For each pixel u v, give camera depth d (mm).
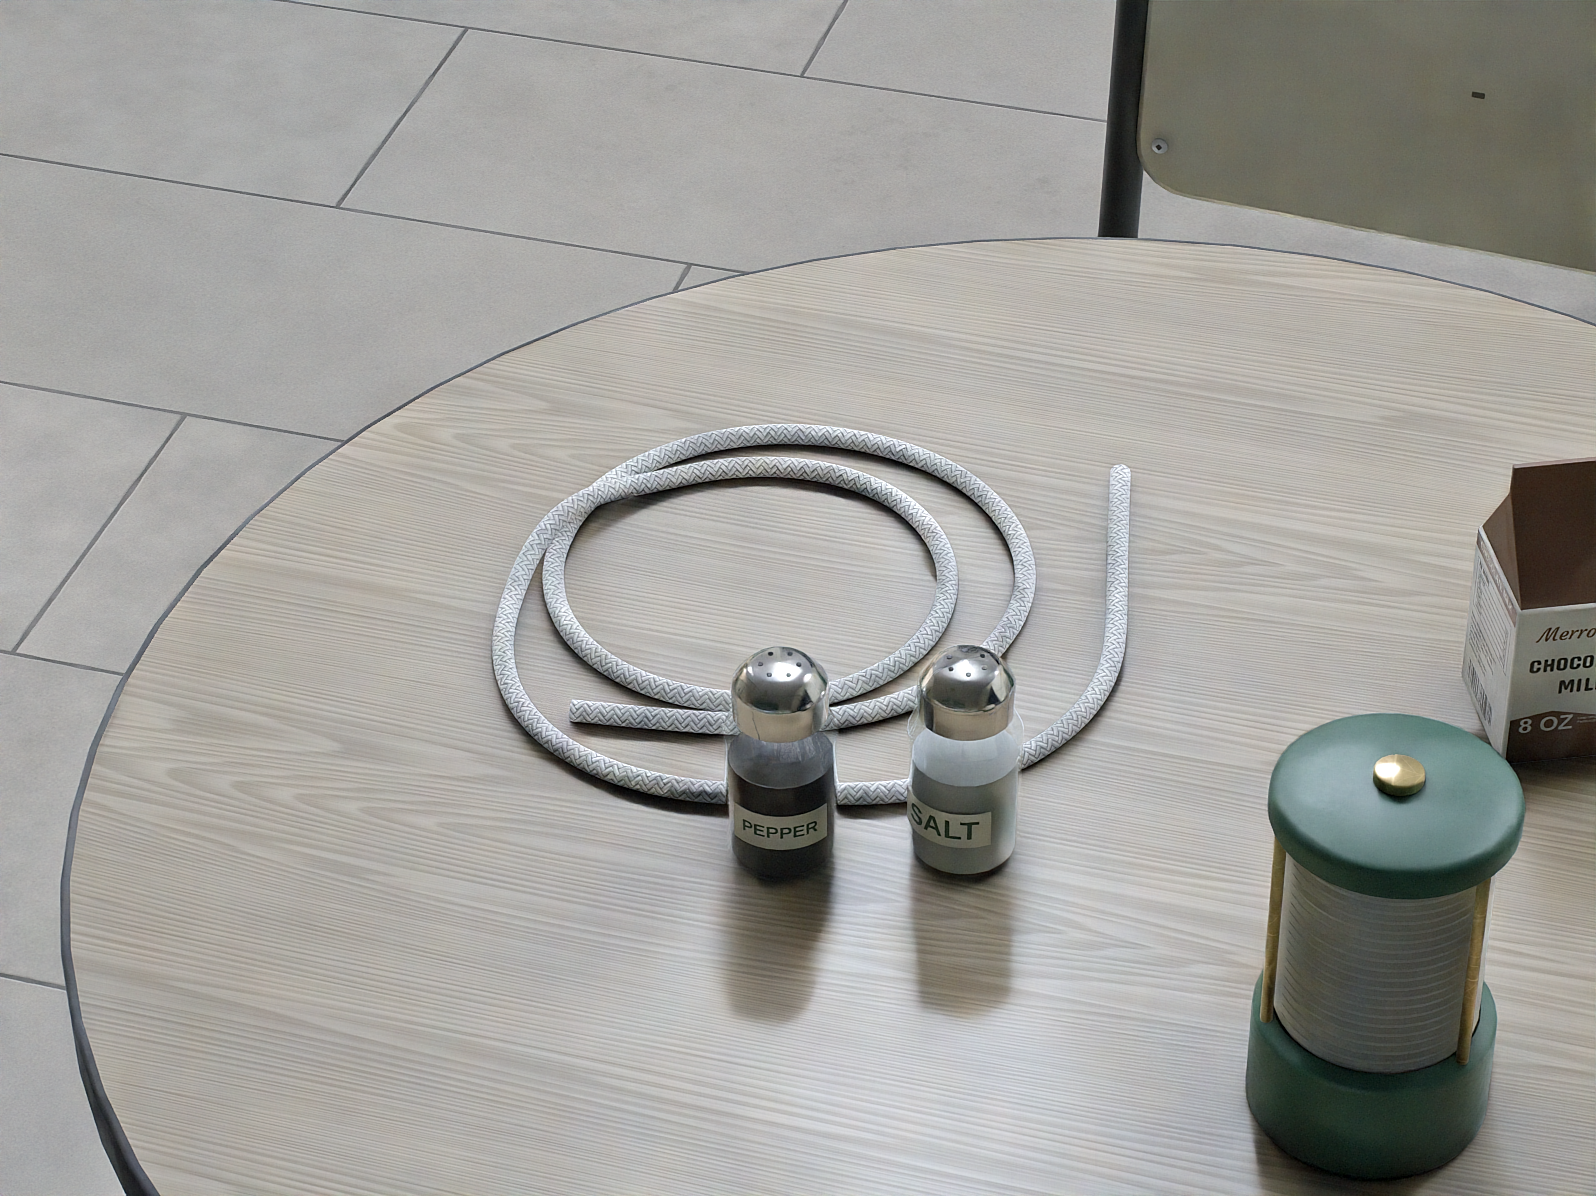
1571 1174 1405
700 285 1847
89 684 2821
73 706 2802
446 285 3210
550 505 1716
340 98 3436
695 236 3262
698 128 3392
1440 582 1668
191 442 3046
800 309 1831
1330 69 2089
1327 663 1627
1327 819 1334
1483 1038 1393
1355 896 1335
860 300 1836
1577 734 1571
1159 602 1660
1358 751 1358
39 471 3019
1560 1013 1468
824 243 3252
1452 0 2049
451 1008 1476
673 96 3433
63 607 2890
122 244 3262
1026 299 1835
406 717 1607
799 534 1698
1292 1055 1388
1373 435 1750
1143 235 3256
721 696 1602
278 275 3224
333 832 1553
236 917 1516
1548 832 1545
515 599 1652
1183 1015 1469
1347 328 1814
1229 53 2100
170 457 3031
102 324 3172
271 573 1681
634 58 3483
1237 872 1529
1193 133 2125
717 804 1563
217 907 1520
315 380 3108
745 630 1648
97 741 1597
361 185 3328
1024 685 1618
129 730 1602
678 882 1528
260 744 1595
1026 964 1491
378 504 1718
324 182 3332
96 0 3572
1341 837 1327
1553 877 1525
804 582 1673
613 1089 1442
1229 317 1822
